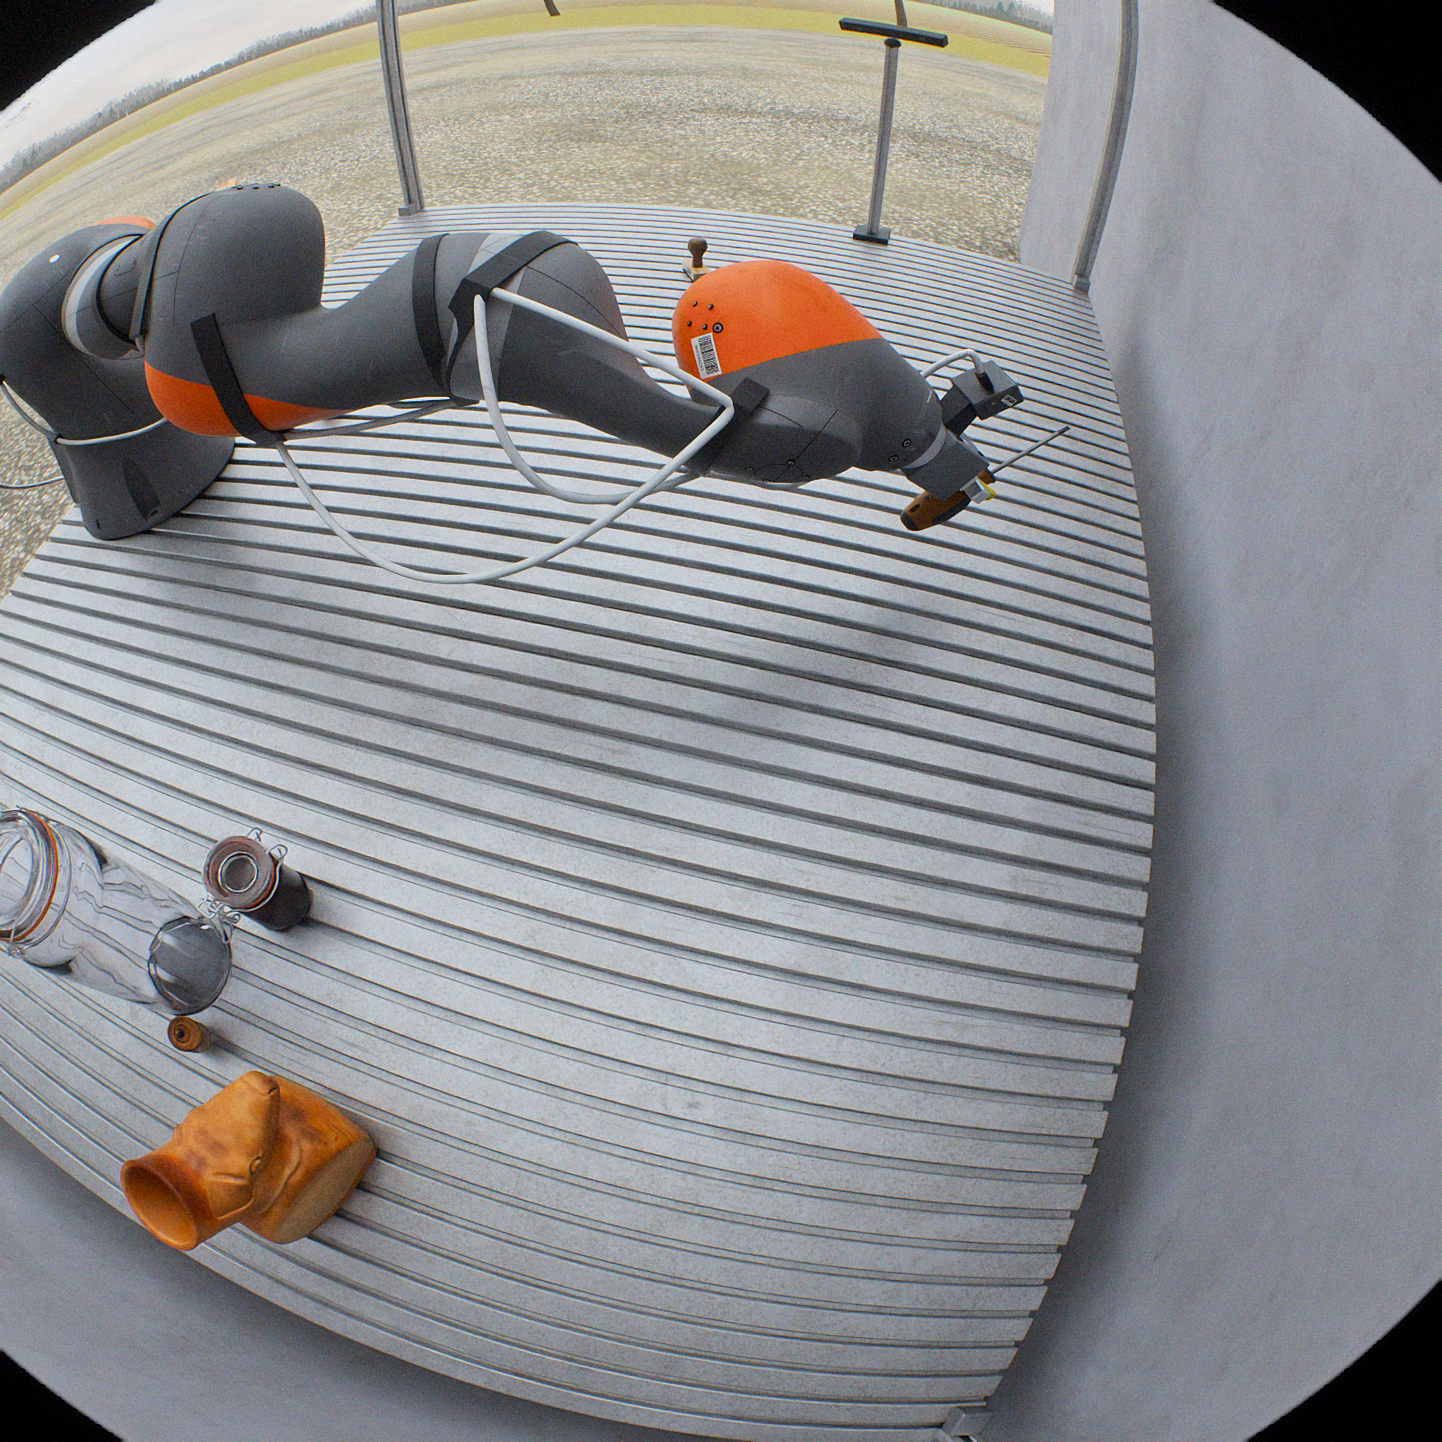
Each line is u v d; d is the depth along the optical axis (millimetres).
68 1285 307
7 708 690
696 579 750
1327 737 500
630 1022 563
